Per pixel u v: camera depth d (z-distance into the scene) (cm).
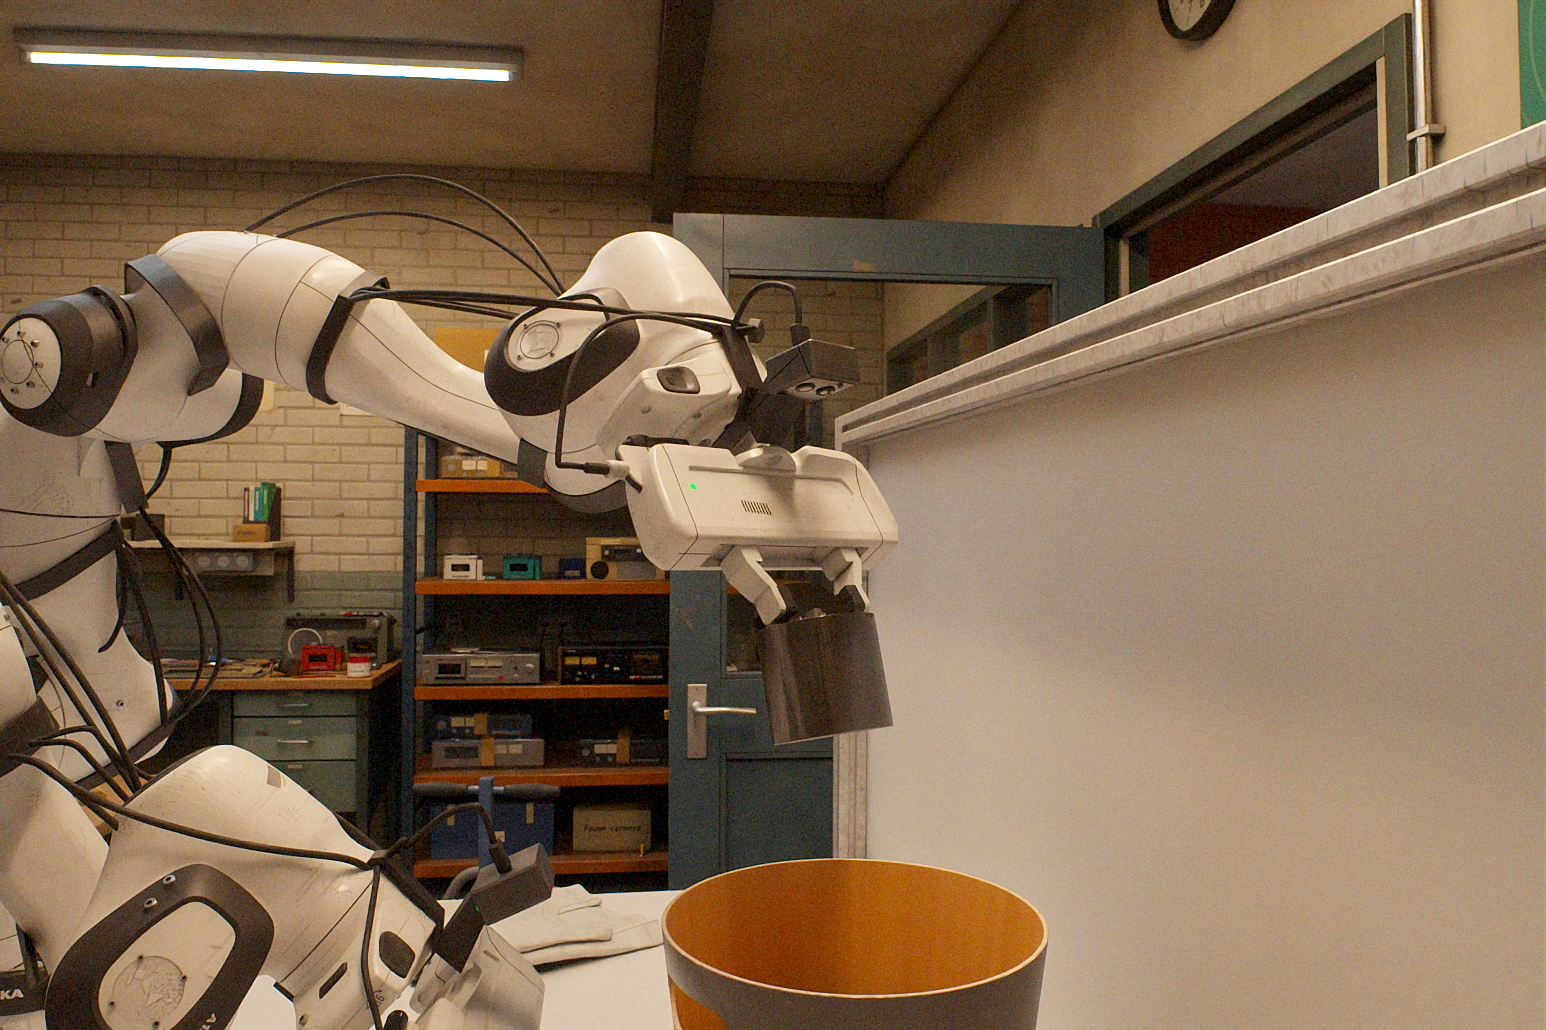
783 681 61.3
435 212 459.8
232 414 94.8
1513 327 45.4
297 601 449.7
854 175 470.6
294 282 80.1
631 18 322.7
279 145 432.3
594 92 379.6
